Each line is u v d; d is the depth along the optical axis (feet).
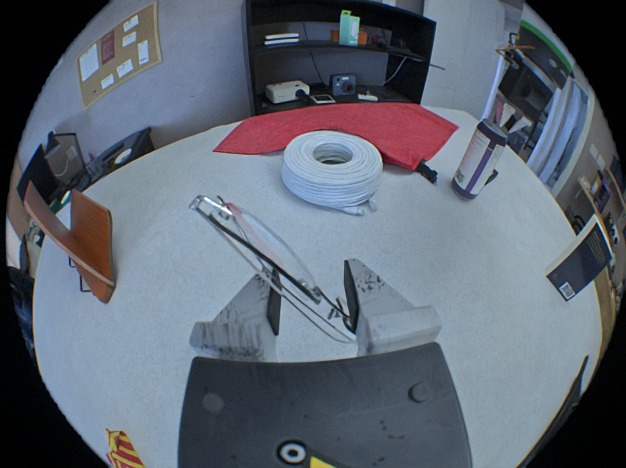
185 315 0.793
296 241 1.030
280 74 3.279
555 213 1.288
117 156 2.336
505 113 0.675
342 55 3.253
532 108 0.524
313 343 0.767
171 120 3.109
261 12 2.042
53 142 1.013
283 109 2.816
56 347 0.404
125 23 0.870
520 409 0.424
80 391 0.333
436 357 0.167
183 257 0.957
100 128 2.252
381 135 1.614
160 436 0.419
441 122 1.948
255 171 1.323
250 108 3.488
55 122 1.117
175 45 1.982
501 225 1.132
